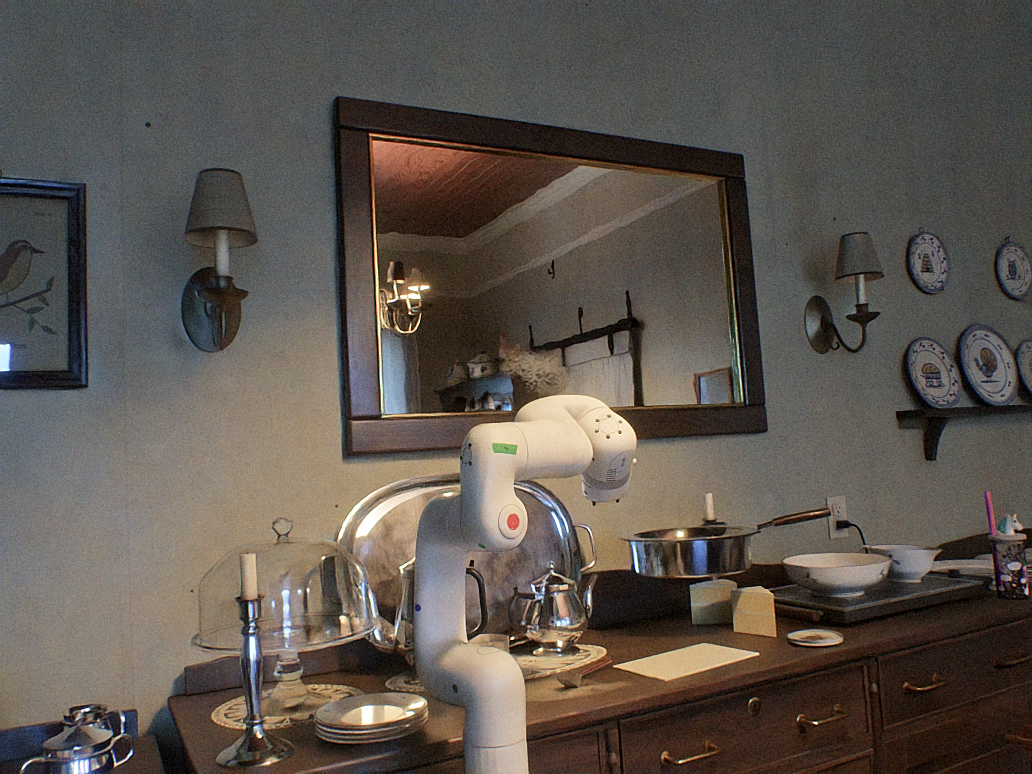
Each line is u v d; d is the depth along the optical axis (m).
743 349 2.161
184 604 1.529
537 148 1.940
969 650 1.720
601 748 1.299
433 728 1.222
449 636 1.134
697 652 1.566
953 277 2.640
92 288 1.514
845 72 2.509
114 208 1.545
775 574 2.120
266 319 1.652
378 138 1.778
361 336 1.701
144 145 1.580
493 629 1.728
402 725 1.158
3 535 1.410
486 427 1.085
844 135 2.476
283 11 1.732
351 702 1.267
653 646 1.651
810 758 1.496
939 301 2.595
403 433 1.720
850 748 1.542
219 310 1.464
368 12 1.820
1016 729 1.779
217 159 1.640
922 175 2.623
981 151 2.783
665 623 1.862
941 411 2.392
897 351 2.480
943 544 2.435
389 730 1.172
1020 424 2.721
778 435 2.229
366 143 1.750
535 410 1.184
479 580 1.537
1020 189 2.864
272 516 1.617
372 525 1.687
